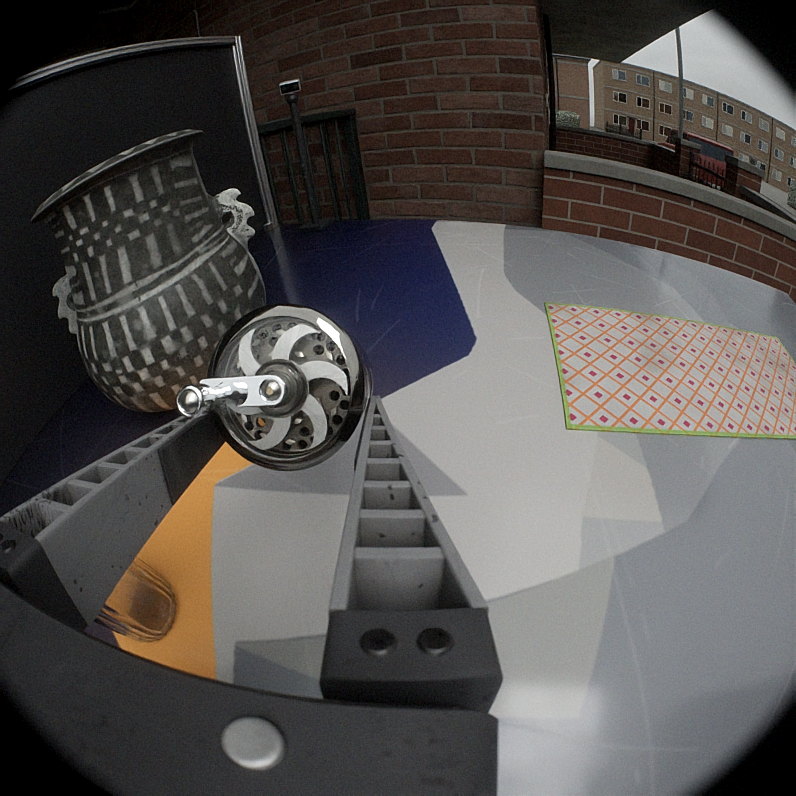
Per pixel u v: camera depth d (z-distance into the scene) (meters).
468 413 0.339
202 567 0.247
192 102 0.505
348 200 1.332
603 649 0.175
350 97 1.123
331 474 0.305
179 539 0.265
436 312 0.467
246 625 0.213
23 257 0.309
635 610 0.189
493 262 0.564
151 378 0.294
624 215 1.011
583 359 0.373
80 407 0.420
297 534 0.267
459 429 0.326
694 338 0.383
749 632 0.141
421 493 0.080
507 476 0.286
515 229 0.677
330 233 0.753
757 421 0.273
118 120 0.374
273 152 1.390
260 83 1.137
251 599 0.228
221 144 0.628
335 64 1.023
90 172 0.179
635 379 0.342
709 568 0.192
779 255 0.758
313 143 1.316
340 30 0.901
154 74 0.386
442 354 0.404
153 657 0.186
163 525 0.275
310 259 0.652
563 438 0.305
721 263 0.928
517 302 0.469
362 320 0.471
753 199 1.134
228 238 0.342
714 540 0.206
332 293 0.536
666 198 0.894
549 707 0.155
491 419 0.330
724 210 0.800
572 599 0.206
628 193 0.952
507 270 0.540
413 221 0.752
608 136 3.084
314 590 0.233
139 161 0.209
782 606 0.140
